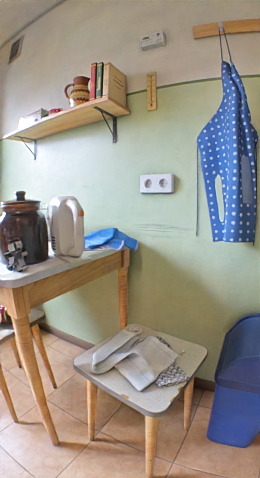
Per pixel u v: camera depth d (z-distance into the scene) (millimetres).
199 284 934
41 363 1164
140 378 534
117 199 1071
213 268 895
